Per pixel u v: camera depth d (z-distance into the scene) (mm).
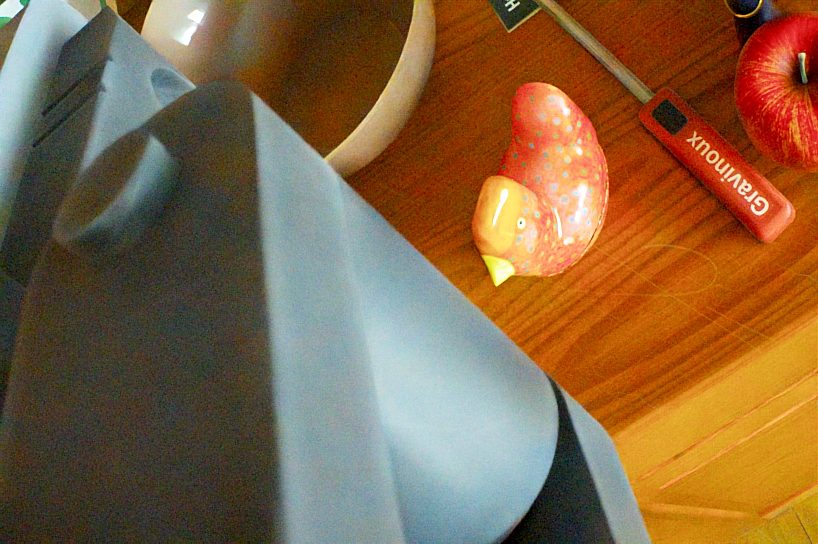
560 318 588
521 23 642
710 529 1086
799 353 633
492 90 641
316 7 705
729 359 536
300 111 701
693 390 543
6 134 70
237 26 707
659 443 672
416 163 657
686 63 583
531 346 592
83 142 64
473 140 640
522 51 637
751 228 531
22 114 73
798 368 663
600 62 600
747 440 792
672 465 743
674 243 565
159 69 78
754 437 794
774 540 1306
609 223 586
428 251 639
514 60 639
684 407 549
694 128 556
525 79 632
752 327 534
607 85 604
